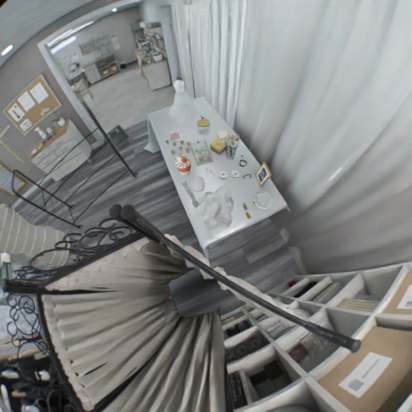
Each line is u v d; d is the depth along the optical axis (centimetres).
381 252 69.2
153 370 47.7
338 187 92.4
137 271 57.1
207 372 46.6
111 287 65.9
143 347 65.9
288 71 72.1
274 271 176.2
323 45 42.0
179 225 200.1
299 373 32.9
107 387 29.3
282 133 119.8
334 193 98.5
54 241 87.4
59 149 181.9
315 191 106.2
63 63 289.1
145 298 91.7
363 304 48.6
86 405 15.4
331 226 106.1
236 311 157.1
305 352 55.5
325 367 29.3
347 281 84.4
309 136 87.6
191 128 161.3
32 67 74.4
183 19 131.8
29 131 143.8
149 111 294.5
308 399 24.4
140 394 30.6
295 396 26.0
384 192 55.7
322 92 62.8
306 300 97.1
